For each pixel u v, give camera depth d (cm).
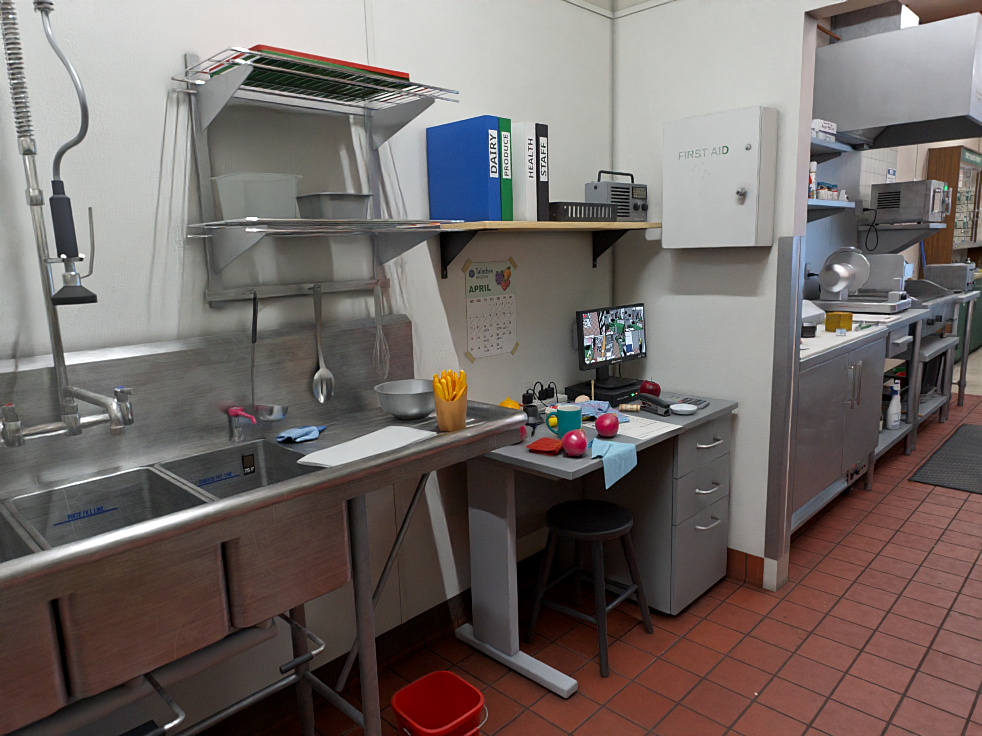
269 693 174.1
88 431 145.0
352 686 209.1
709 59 245.5
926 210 485.8
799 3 221.8
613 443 203.4
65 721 124.4
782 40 227.2
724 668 213.2
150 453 154.7
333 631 202.7
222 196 165.1
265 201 173.2
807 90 230.0
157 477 144.1
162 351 154.7
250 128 168.4
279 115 173.5
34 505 134.5
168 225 156.8
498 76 228.0
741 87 239.0
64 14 138.0
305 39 176.5
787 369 243.0
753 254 244.9
